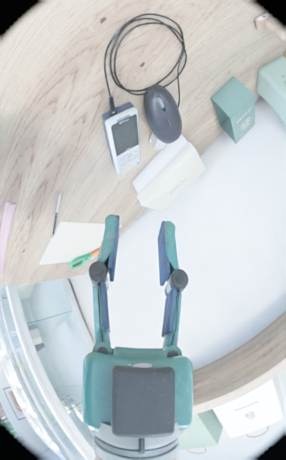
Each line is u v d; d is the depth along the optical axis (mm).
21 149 194
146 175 425
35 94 149
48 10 69
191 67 242
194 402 331
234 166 483
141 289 632
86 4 89
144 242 631
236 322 462
